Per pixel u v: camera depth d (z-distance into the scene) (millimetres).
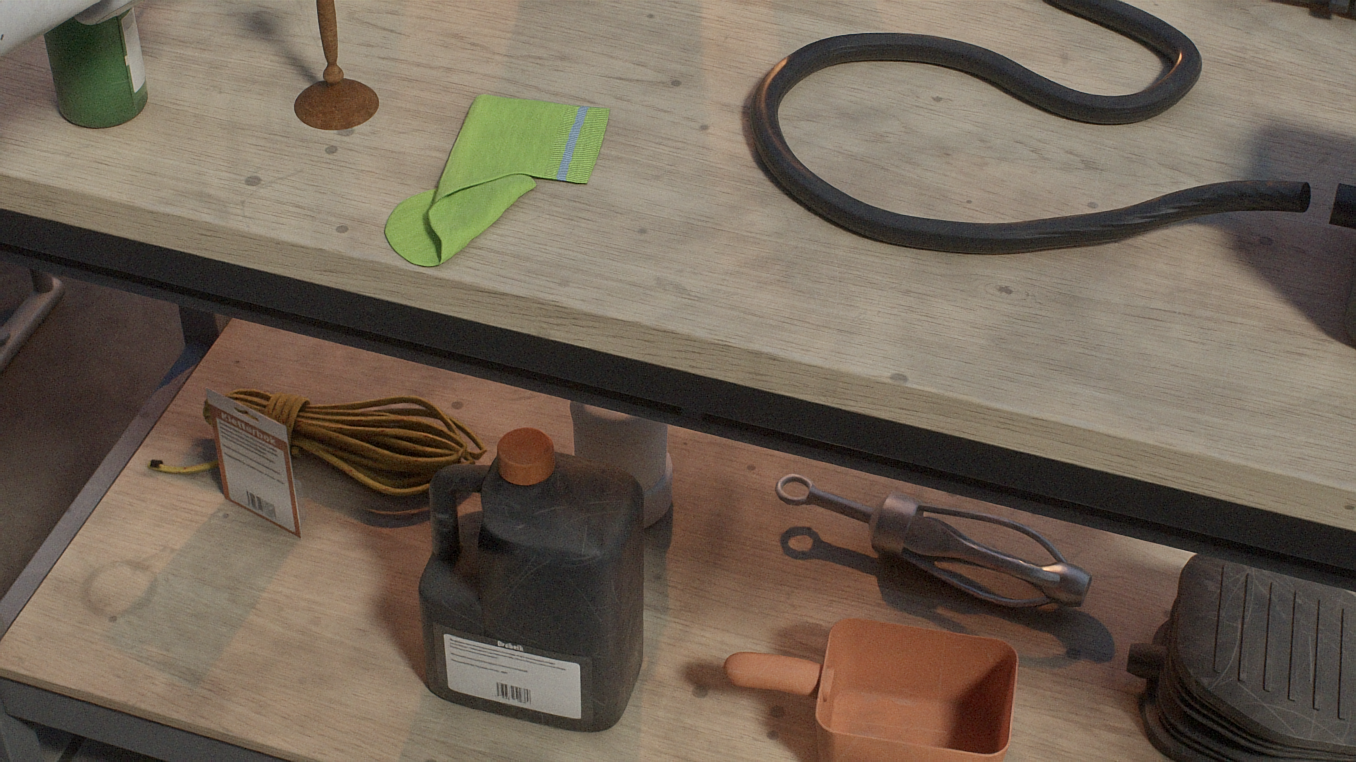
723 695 2072
